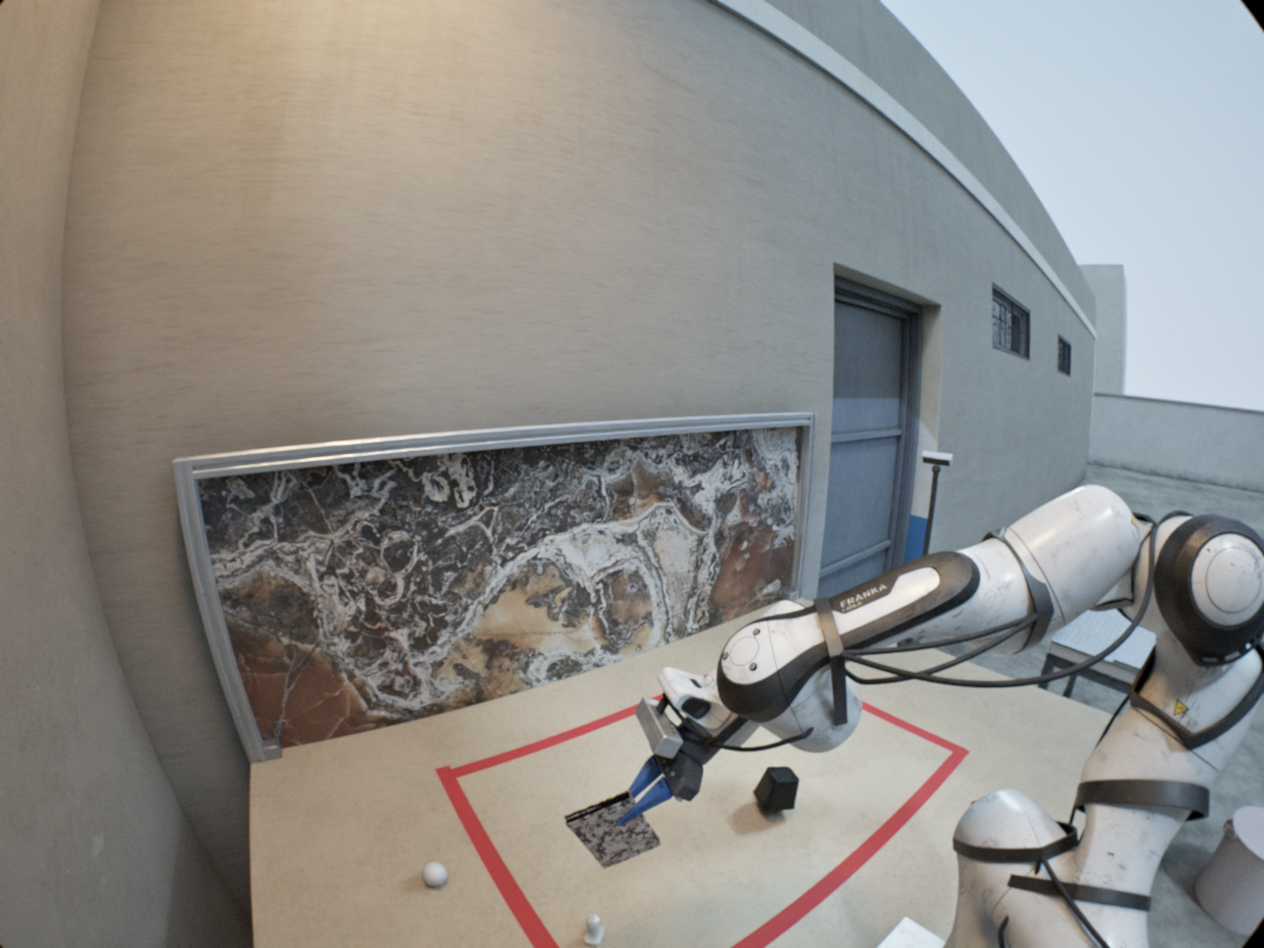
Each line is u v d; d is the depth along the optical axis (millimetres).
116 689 684
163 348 741
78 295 614
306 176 837
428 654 1124
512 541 1206
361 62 831
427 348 1063
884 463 2725
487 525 1164
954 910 547
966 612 358
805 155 1669
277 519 899
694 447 1475
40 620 476
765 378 1687
